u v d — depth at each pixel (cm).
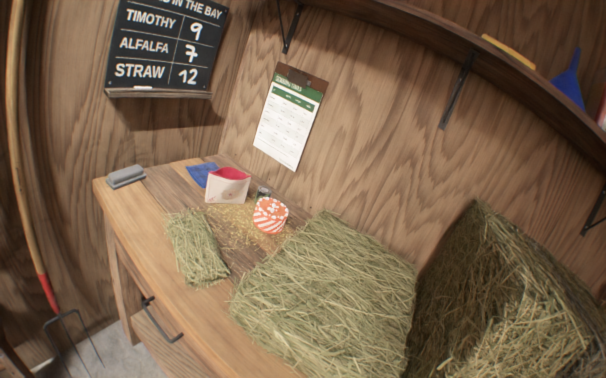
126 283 72.3
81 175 56.9
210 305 45.4
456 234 59.3
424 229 74.2
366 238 74.3
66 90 42.8
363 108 76.5
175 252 50.8
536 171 53.3
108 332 85.4
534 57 46.9
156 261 47.7
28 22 25.6
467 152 63.5
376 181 79.2
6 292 37.9
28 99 33.8
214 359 38.3
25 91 32.2
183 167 83.8
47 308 54.8
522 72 36.4
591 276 44.9
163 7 54.6
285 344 40.1
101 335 82.1
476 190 64.0
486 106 58.0
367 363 38.2
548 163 50.8
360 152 79.9
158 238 53.2
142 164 77.4
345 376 35.2
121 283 70.0
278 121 91.4
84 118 51.1
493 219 44.1
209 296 47.1
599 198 41.5
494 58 40.0
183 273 48.5
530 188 55.1
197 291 46.8
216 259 51.8
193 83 79.3
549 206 52.3
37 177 43.1
